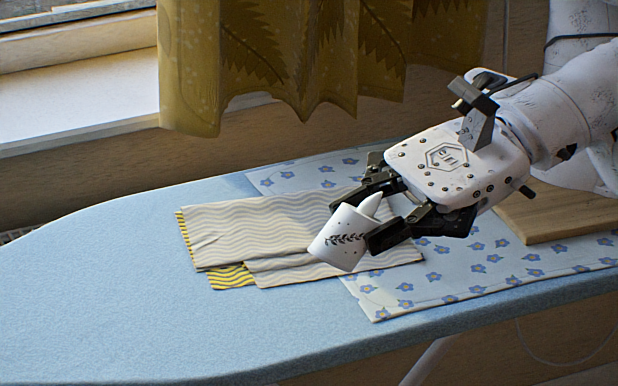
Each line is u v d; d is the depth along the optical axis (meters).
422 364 1.936
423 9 1.989
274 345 1.541
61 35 1.995
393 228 1.383
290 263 1.655
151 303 1.602
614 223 1.712
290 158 2.096
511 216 1.718
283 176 1.816
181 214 1.740
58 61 2.016
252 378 1.510
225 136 2.027
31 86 1.971
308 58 1.862
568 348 2.601
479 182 1.382
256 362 1.518
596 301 2.556
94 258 1.673
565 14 1.673
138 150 1.982
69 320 1.577
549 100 1.415
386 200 1.749
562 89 1.421
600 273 1.649
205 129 1.871
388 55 1.920
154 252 1.683
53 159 1.936
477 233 1.713
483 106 1.357
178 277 1.642
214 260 1.660
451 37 1.994
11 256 1.676
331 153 1.862
